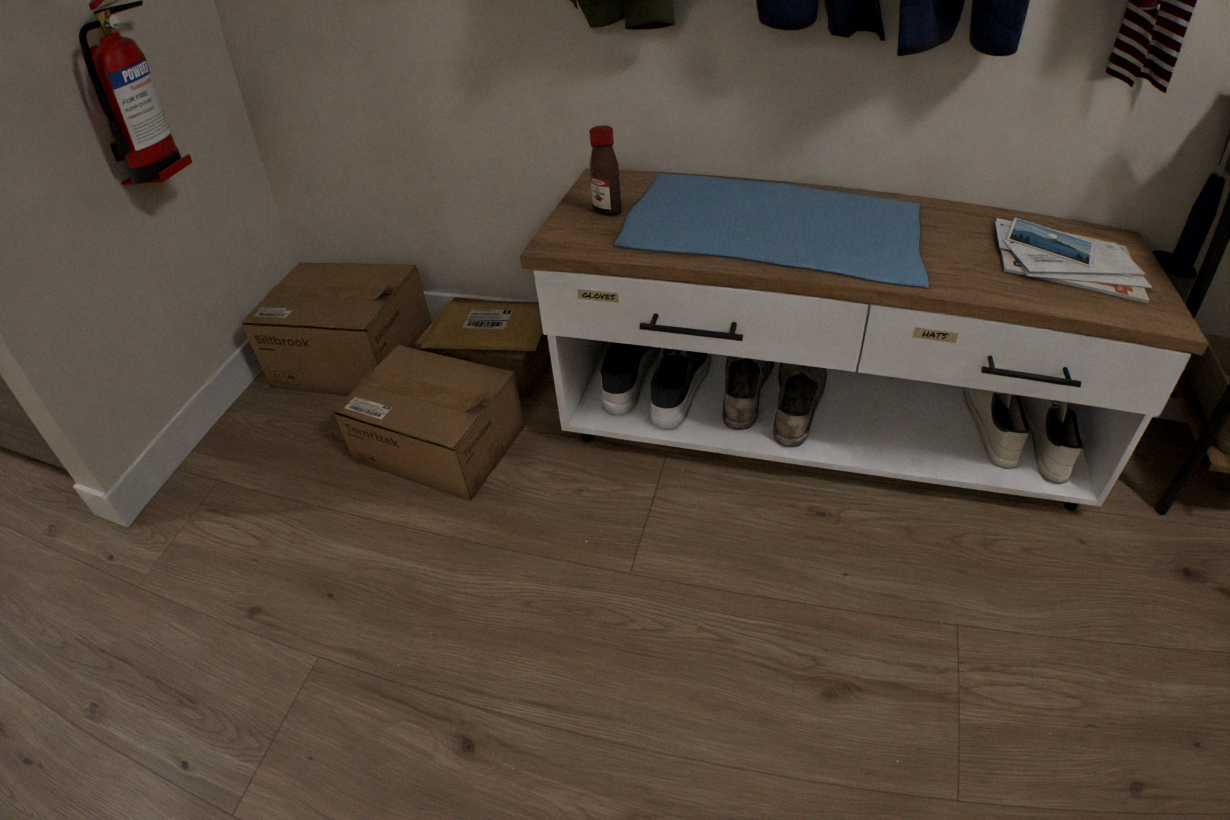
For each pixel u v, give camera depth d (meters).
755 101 1.218
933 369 1.044
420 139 1.464
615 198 1.186
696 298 1.088
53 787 0.900
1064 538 1.157
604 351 1.568
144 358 1.360
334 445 1.499
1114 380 0.947
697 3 1.123
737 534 1.246
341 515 1.344
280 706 1.036
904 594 1.116
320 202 1.656
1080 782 0.827
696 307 1.099
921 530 1.212
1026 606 1.065
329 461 1.462
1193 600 1.012
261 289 1.701
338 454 1.477
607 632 1.118
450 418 1.313
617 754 0.960
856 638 1.066
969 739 0.912
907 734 0.934
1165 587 1.043
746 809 0.881
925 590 1.117
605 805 0.903
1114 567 1.094
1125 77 0.925
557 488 1.362
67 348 1.159
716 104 1.244
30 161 1.000
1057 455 1.143
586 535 1.271
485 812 0.903
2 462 1.542
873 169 1.237
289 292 1.611
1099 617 1.025
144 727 0.999
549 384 1.600
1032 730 0.903
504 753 0.971
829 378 1.445
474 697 1.043
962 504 1.246
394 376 1.422
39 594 1.212
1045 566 1.119
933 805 0.847
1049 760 0.863
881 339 1.038
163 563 1.269
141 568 1.261
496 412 1.370
